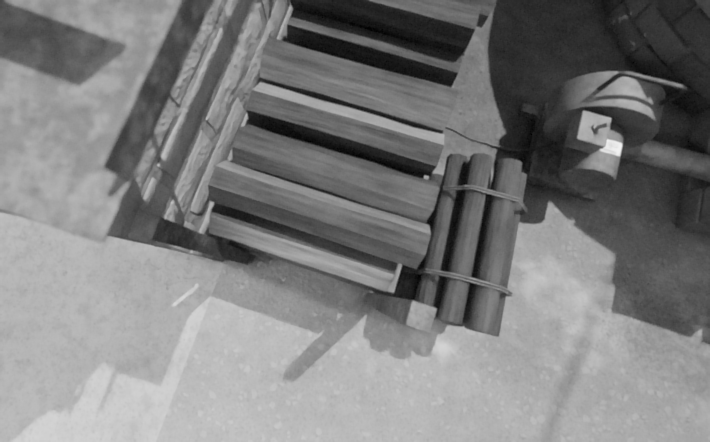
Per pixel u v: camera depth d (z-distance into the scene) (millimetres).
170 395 1056
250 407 1048
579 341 1077
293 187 693
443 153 1189
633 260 1121
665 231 1137
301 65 720
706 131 1140
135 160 224
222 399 1053
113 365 1072
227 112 817
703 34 1050
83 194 223
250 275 1120
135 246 1139
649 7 1143
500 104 1222
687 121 1206
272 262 1127
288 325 1091
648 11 1150
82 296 1111
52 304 1107
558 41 1266
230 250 907
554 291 1105
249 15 764
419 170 726
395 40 810
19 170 224
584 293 1103
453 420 1038
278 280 1116
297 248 733
